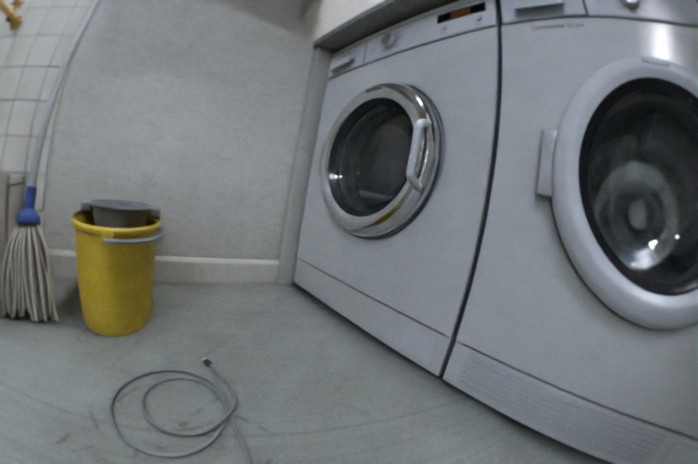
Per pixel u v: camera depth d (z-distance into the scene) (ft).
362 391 1.653
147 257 1.773
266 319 2.480
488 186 1.686
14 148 1.462
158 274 2.652
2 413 0.440
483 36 1.624
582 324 1.097
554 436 1.053
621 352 0.864
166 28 2.160
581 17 0.981
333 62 3.211
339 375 1.804
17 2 0.745
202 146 2.727
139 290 1.711
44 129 1.316
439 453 1.129
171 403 1.177
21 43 1.120
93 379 1.089
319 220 3.210
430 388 1.749
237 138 2.934
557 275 1.259
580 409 0.978
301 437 1.182
